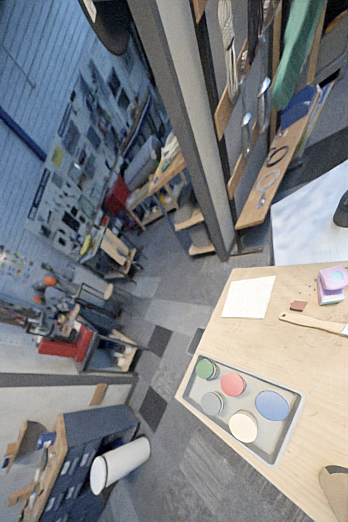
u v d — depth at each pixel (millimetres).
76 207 3810
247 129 789
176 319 1880
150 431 1692
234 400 359
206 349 455
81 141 3462
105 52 3292
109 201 3071
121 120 3867
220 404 319
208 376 355
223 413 369
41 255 3825
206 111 782
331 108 1229
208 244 1597
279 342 330
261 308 363
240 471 1021
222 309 453
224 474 1082
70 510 1380
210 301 1580
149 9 502
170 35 564
